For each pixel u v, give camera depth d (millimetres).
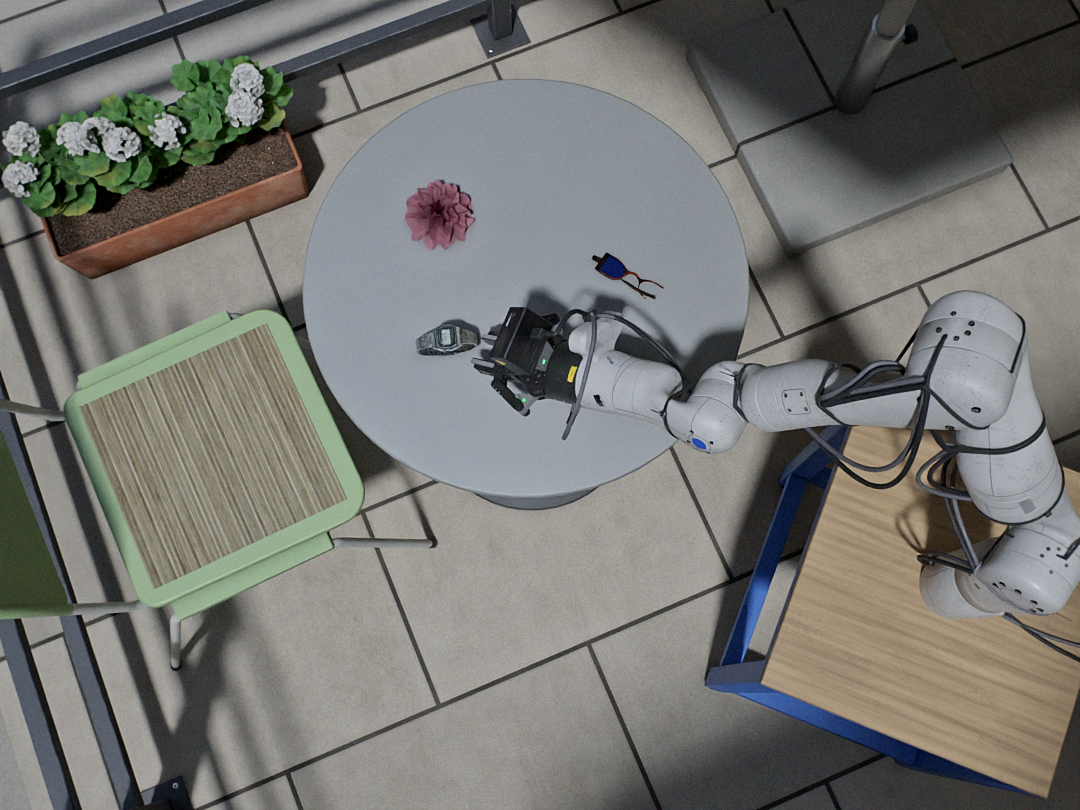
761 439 2259
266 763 2117
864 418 1080
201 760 2118
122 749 1982
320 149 2401
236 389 1799
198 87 2113
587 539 2213
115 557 2205
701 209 1570
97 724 1983
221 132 2123
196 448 1777
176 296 2326
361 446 2255
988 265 2343
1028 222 2365
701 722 2135
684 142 1593
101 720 1985
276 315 1828
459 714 2138
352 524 2220
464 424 1501
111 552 2207
